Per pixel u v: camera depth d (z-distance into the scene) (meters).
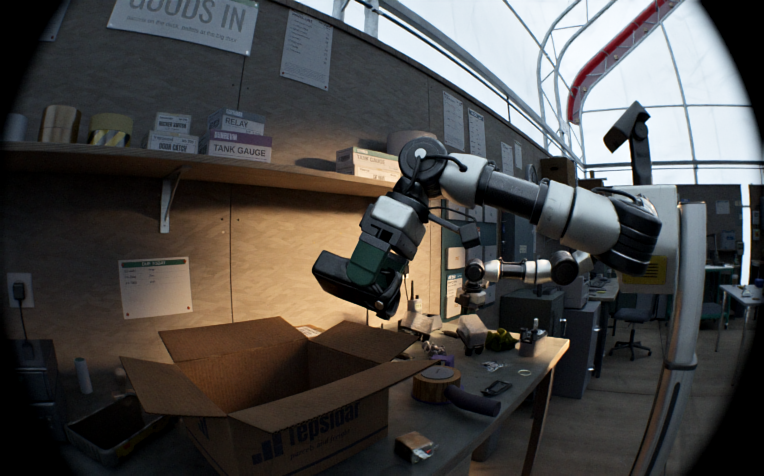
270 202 1.063
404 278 1.504
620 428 1.654
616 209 0.384
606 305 2.568
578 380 2.258
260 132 0.858
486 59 3.199
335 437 0.479
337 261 0.477
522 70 4.056
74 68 0.562
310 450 0.441
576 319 2.322
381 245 0.438
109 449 0.324
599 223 0.383
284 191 1.101
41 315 0.523
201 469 0.402
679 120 4.273
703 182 4.022
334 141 1.252
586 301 2.544
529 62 4.272
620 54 4.942
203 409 0.350
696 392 1.702
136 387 0.328
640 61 4.674
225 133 0.767
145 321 0.758
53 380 0.356
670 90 4.321
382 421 0.564
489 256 2.118
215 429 0.383
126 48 0.673
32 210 0.514
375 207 0.460
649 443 0.641
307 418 0.321
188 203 0.864
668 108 4.407
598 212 0.384
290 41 1.087
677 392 0.610
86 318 0.627
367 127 1.376
